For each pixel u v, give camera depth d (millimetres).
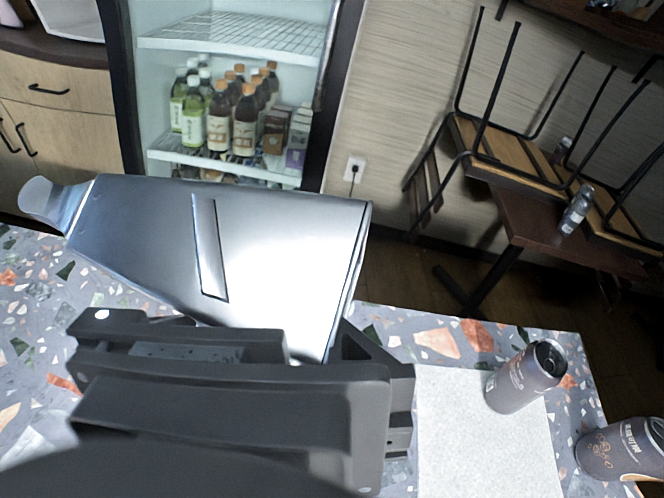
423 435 389
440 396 430
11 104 888
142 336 104
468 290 1716
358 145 1479
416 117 1353
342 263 149
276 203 161
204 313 148
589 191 853
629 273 862
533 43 1044
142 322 116
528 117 1267
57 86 835
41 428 290
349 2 566
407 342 483
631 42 851
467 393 439
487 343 508
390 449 127
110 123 930
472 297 1536
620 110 740
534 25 996
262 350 105
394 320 505
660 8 891
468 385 448
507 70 1144
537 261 1842
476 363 479
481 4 983
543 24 986
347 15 586
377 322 497
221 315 147
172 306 151
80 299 408
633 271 868
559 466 378
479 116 1307
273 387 88
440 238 1807
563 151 1129
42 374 326
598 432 369
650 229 1550
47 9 808
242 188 165
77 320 110
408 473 355
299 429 78
